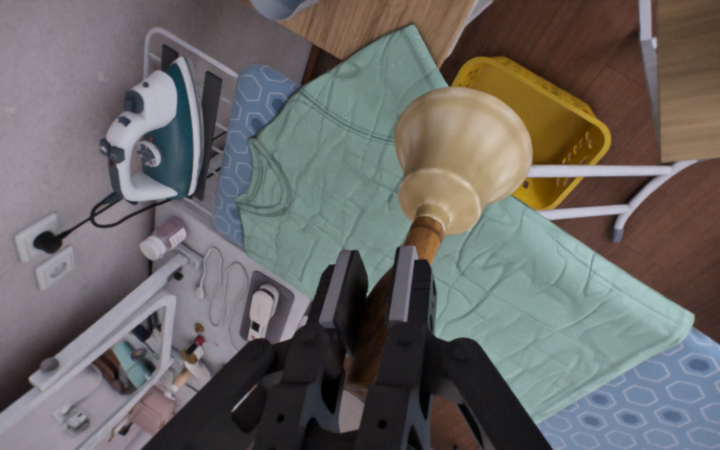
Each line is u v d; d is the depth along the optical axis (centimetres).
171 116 73.6
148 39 74.9
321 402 14.0
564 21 122.8
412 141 25.3
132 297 106.4
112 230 108.7
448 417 244.5
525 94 137.3
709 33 53.4
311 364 14.3
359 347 17.1
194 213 113.8
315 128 68.4
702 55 54.8
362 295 18.5
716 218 133.2
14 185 75.5
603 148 117.1
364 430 11.7
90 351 99.7
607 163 138.1
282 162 75.4
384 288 18.5
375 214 72.8
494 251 66.5
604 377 70.5
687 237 139.7
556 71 130.4
